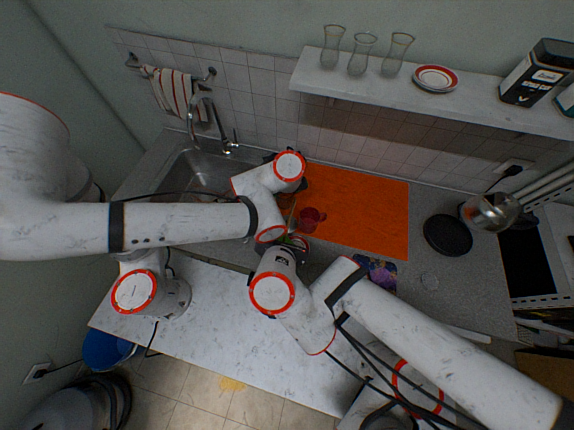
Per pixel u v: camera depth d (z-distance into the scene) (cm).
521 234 104.2
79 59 93.7
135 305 55.4
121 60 88.7
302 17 61.0
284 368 67.2
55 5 76.1
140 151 141.5
